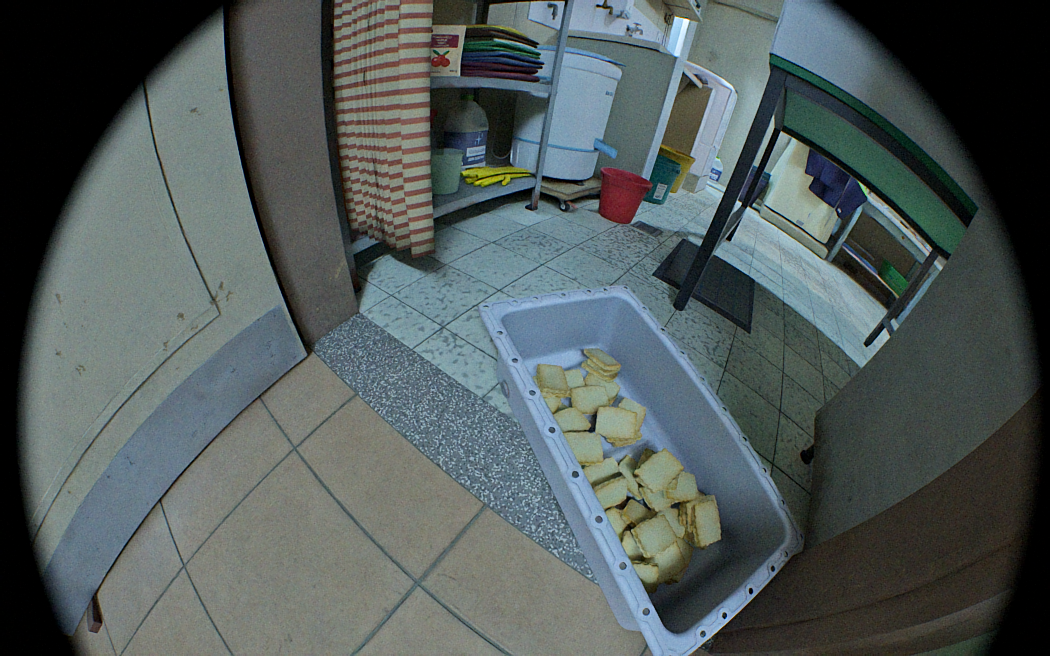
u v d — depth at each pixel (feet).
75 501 0.555
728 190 1.896
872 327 4.711
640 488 1.706
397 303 2.439
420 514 1.579
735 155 7.912
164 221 0.665
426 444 1.799
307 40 0.641
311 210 1.471
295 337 1.811
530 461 1.831
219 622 1.004
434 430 1.856
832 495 1.377
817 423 1.933
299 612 1.179
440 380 2.059
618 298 1.949
